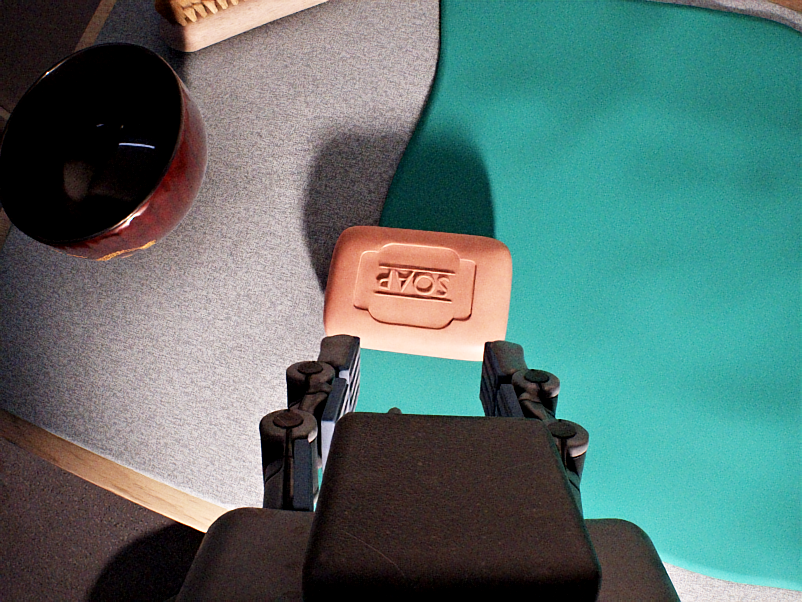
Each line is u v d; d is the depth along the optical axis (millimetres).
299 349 336
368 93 366
